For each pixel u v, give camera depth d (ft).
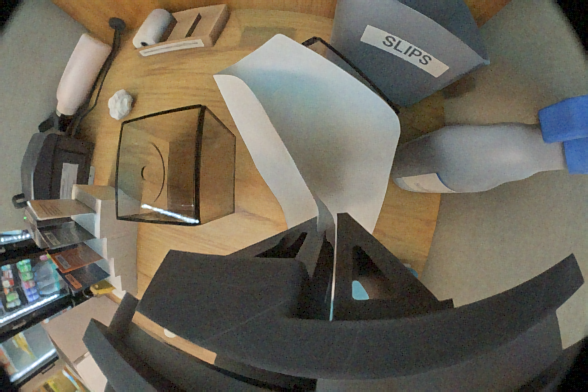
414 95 0.464
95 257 0.406
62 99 0.397
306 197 0.257
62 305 2.142
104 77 0.572
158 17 0.452
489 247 0.316
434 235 0.585
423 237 0.588
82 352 1.412
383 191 0.374
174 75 0.581
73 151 0.457
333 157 0.329
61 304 2.137
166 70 0.581
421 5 0.299
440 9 0.270
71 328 1.719
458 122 0.499
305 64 0.328
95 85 0.575
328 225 0.183
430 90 0.400
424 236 0.588
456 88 0.486
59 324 1.490
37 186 0.278
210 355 3.648
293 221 0.331
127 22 0.499
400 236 0.588
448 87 0.536
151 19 0.437
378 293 0.172
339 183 0.334
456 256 0.444
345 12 0.265
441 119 0.577
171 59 0.579
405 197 0.585
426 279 0.559
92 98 0.585
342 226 0.208
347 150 0.330
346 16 0.275
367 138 0.330
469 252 0.391
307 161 0.331
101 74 0.581
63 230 0.308
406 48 0.295
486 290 0.280
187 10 0.503
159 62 0.580
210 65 0.580
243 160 0.587
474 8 0.193
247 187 0.589
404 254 0.590
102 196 0.426
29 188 0.251
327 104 0.329
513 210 0.251
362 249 0.176
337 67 0.328
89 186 0.459
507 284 0.216
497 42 0.203
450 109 0.541
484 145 0.223
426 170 0.383
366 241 0.181
